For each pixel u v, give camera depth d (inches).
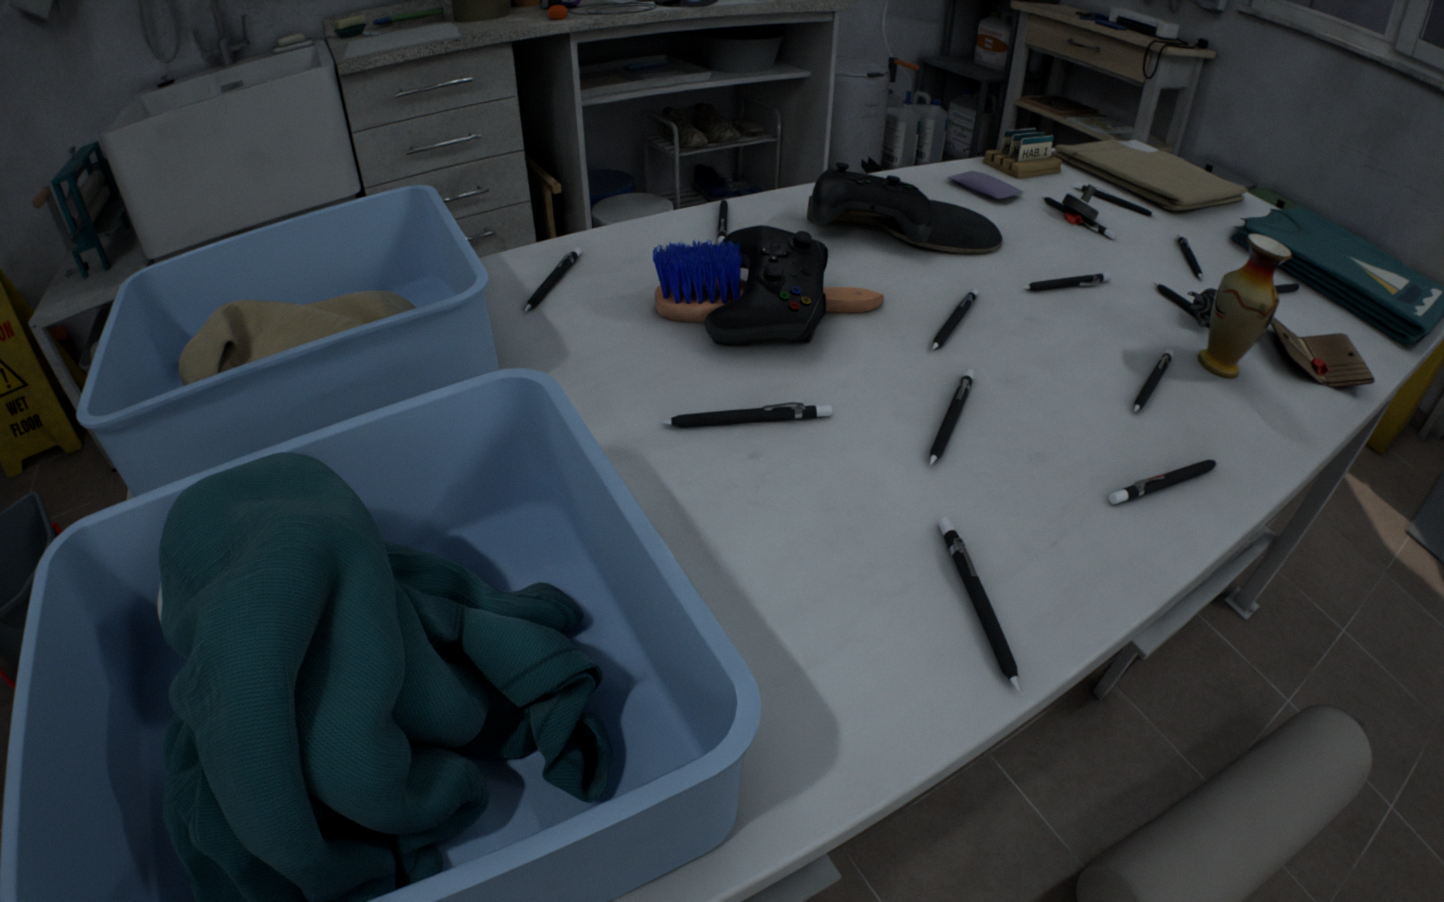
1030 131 43.79
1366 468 68.76
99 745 12.62
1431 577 56.03
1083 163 44.88
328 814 12.49
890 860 41.90
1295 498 65.27
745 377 26.01
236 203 60.21
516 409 18.74
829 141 92.40
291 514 12.41
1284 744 38.65
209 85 65.73
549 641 15.12
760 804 14.71
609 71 88.40
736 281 27.92
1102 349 27.86
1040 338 28.32
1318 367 26.86
